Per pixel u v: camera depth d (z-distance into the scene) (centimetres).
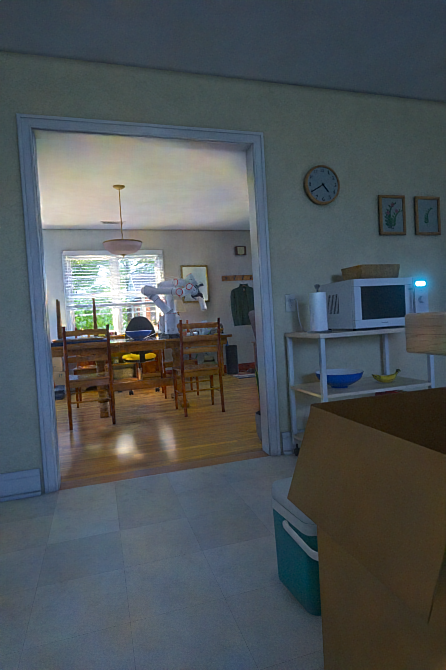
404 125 303.0
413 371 309.0
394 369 304.1
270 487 225.0
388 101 298.7
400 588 63.6
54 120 233.6
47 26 210.3
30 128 230.2
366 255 295.6
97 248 653.1
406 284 249.4
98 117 241.7
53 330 636.5
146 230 674.5
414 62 259.8
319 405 103.2
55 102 234.9
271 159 273.4
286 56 246.2
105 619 131.1
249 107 268.4
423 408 112.4
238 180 461.6
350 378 243.8
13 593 146.9
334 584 97.2
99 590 145.7
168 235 685.0
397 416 110.0
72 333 375.9
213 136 260.5
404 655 75.0
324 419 95.3
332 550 97.0
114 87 244.0
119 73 244.7
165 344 431.8
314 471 93.2
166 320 441.9
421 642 70.5
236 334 722.0
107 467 272.5
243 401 463.0
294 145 278.0
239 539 173.8
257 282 276.1
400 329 246.3
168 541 175.6
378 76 273.0
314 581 126.2
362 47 242.0
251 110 268.8
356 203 292.5
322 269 285.6
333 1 205.0
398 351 304.8
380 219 295.3
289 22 217.8
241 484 231.4
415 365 309.4
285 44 235.2
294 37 229.8
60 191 462.9
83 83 239.1
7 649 121.1
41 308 233.6
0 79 226.7
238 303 716.0
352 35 231.0
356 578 88.2
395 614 76.6
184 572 153.2
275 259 275.4
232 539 174.2
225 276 712.6
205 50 236.3
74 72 237.6
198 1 199.8
